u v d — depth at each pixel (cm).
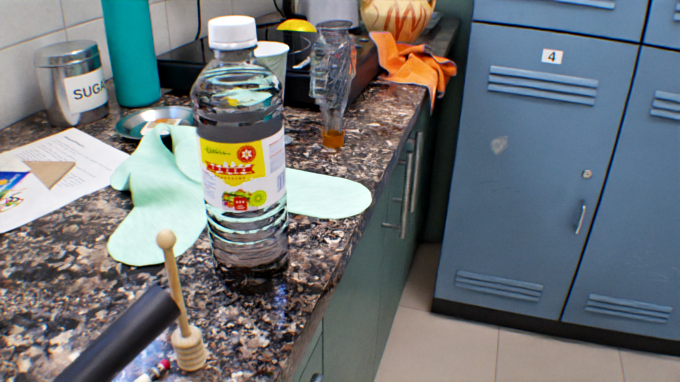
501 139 121.9
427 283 174.1
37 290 38.3
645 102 105.8
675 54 98.5
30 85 73.1
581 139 115.2
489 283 143.3
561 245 130.4
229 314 37.0
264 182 33.9
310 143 64.8
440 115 170.8
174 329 35.4
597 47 104.0
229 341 34.6
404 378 137.1
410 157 79.2
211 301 38.2
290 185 54.4
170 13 105.3
